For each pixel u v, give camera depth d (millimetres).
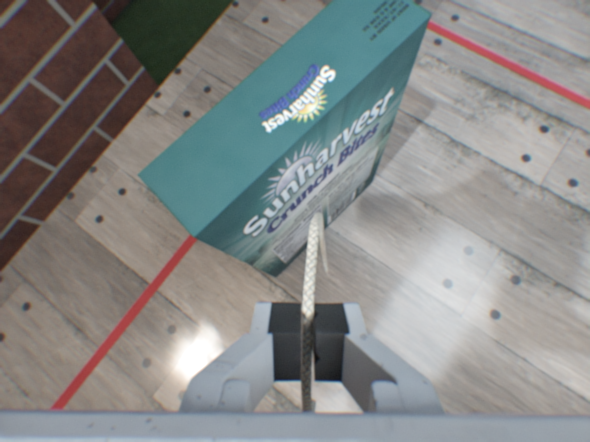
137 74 696
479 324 435
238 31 588
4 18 464
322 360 95
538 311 432
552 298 434
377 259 468
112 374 465
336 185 344
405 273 460
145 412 60
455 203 477
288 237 354
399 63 227
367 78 205
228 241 231
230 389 73
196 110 557
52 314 495
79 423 57
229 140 199
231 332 463
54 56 544
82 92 617
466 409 413
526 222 461
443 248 463
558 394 408
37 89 549
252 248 286
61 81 575
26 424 57
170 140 547
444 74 528
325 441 54
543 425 57
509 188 474
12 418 59
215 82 566
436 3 561
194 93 565
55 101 584
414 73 533
